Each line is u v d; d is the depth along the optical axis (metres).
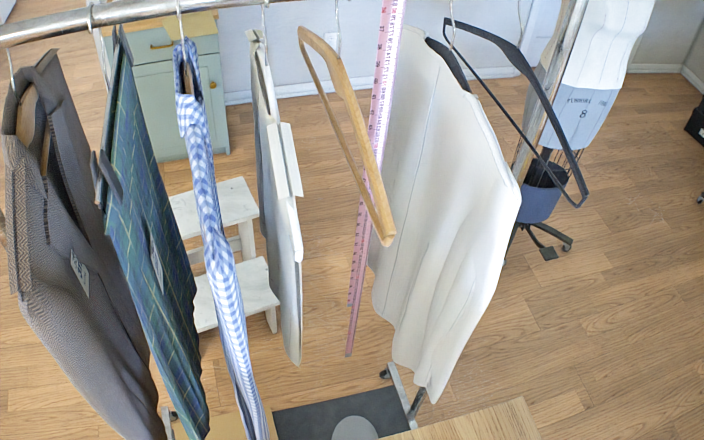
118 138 0.544
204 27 1.930
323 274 2.180
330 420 1.674
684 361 1.938
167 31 1.907
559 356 1.960
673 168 2.795
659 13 3.148
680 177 2.745
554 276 2.224
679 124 3.121
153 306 0.618
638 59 3.453
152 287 0.629
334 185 2.523
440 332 0.799
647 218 2.498
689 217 2.525
